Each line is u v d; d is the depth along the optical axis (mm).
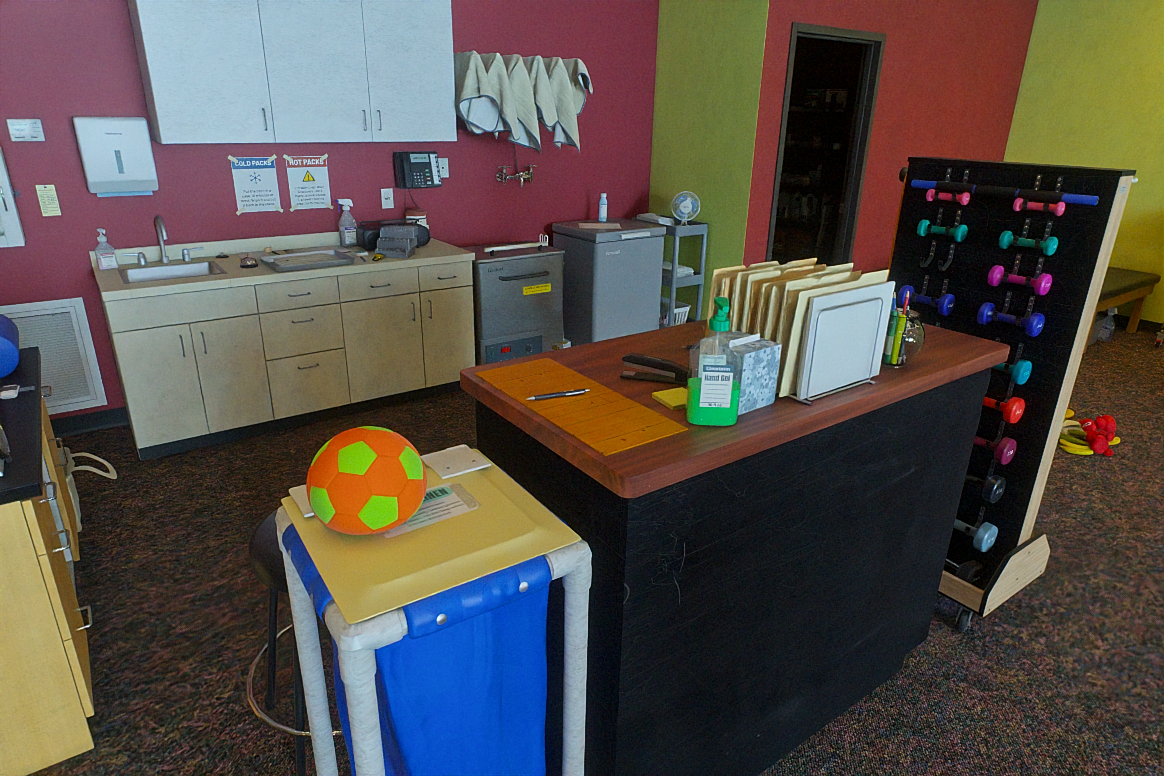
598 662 1403
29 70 3180
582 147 4989
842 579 1762
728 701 1615
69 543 1864
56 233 3412
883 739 1983
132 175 3411
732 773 1732
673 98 5065
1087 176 1998
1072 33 5861
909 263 2475
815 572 1671
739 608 1523
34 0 3121
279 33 3416
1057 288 2114
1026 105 6236
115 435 3699
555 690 1587
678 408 1429
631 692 1384
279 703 2064
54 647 1777
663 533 1293
